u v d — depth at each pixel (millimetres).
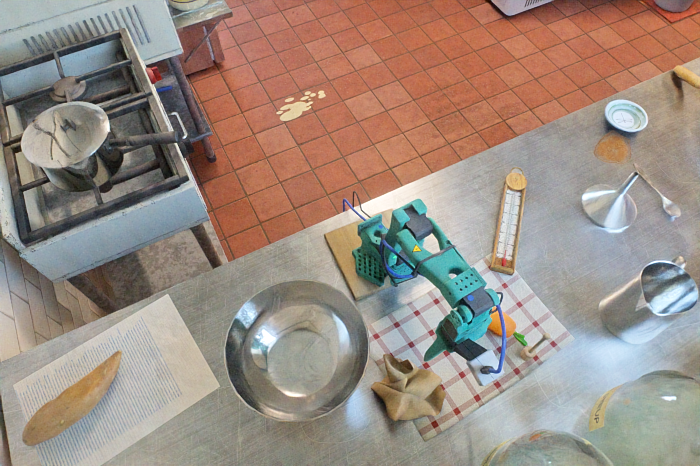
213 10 1756
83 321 1433
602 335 880
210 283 936
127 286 1628
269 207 2093
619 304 837
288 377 843
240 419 813
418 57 2553
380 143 2265
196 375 849
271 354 863
